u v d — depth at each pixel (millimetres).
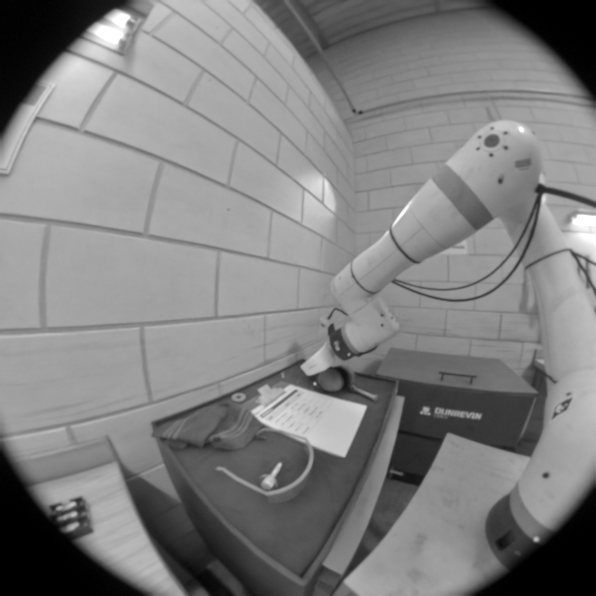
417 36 942
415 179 1235
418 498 187
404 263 336
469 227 220
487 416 527
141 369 317
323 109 985
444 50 841
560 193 108
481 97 805
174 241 386
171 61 232
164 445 258
